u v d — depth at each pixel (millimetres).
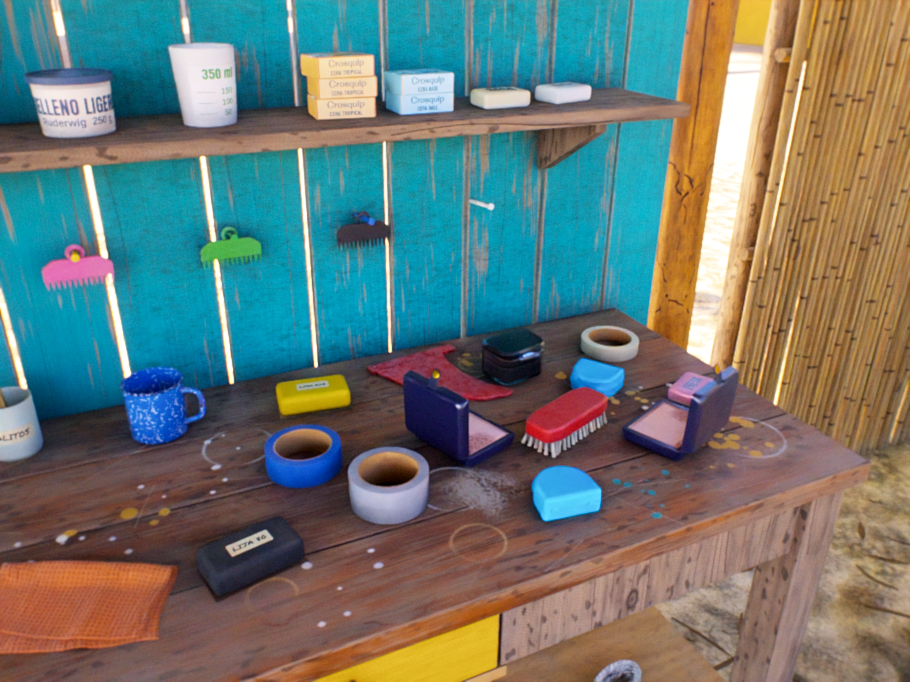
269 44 1118
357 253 1312
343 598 859
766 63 1909
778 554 1176
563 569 906
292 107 1154
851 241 2185
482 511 1000
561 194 1442
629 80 1411
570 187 1445
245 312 1265
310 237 1264
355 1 1147
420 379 1072
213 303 1235
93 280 1142
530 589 892
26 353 1142
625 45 1376
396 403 1244
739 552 1126
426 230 1351
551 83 1342
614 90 1361
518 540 950
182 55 967
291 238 1248
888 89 2012
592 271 1549
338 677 865
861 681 1817
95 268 1101
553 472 1018
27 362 1147
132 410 1104
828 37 1849
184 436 1150
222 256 1173
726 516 1006
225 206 1182
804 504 1144
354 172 1252
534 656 1516
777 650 1265
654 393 1285
